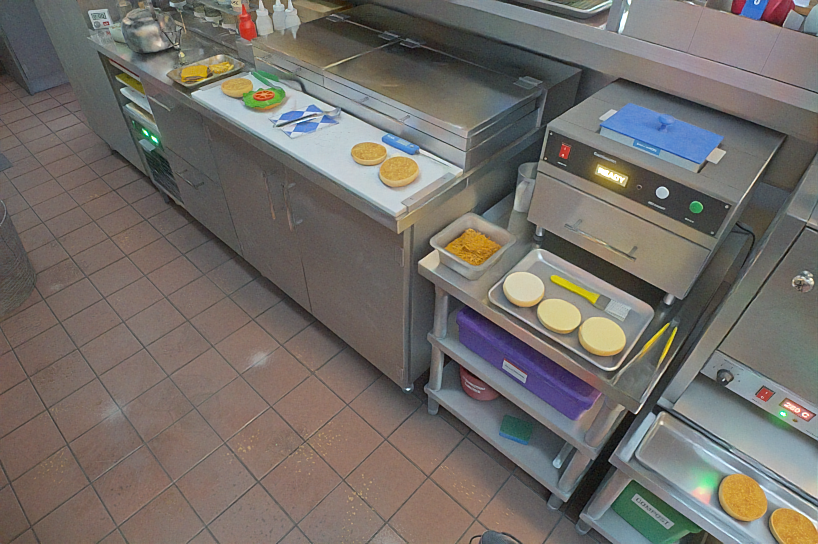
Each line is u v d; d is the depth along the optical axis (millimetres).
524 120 1396
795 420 964
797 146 1237
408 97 1331
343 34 1677
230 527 1504
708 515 1018
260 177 1593
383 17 1811
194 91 1623
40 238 2465
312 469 1643
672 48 1050
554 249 1303
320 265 1625
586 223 1154
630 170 1007
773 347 925
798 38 887
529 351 1297
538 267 1252
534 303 1130
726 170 969
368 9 1879
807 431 959
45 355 1950
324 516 1534
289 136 1373
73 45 2373
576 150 1070
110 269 2310
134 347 1988
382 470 1644
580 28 1161
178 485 1594
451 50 1581
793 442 1045
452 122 1233
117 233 2500
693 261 1014
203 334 2042
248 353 1977
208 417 1772
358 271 1462
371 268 1398
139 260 2356
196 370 1915
